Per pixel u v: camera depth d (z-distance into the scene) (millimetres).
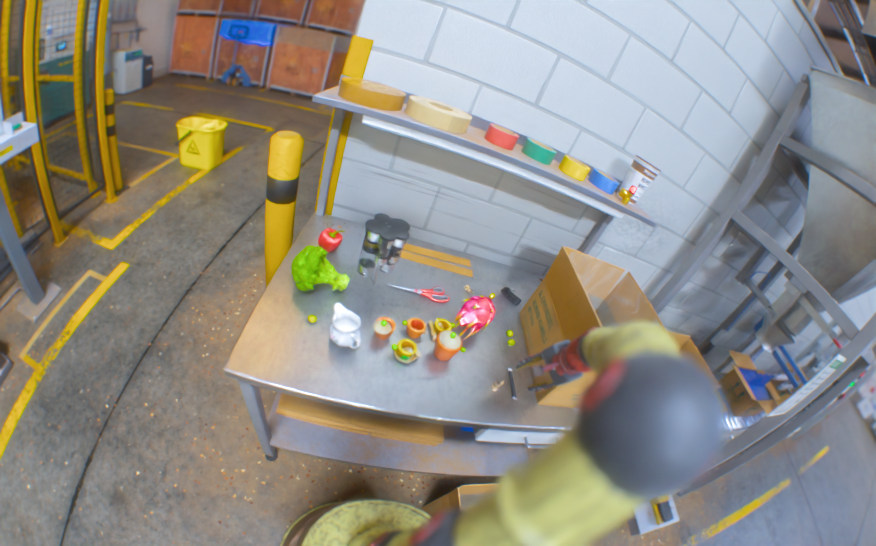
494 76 953
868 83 753
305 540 445
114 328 1109
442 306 1064
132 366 1044
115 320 1140
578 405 196
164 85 3938
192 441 974
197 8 3739
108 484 621
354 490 1129
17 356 619
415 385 791
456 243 1377
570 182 921
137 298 1302
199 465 916
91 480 579
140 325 1210
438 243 1374
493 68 935
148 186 1979
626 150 1113
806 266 894
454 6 803
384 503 568
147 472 766
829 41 3377
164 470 816
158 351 1175
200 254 1747
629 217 1309
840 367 518
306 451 1011
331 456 1036
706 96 941
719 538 1248
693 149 1092
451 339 850
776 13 636
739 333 1991
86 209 1485
